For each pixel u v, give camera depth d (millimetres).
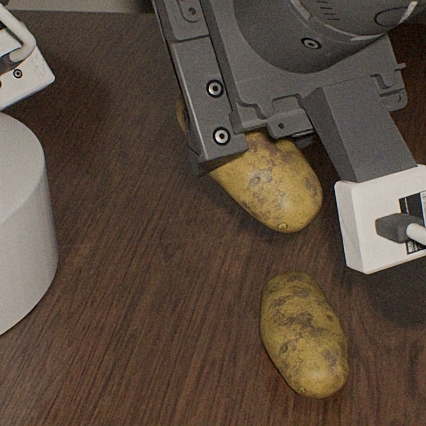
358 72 469
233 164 526
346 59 467
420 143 848
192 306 685
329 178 809
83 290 705
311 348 597
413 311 670
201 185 809
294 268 715
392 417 592
